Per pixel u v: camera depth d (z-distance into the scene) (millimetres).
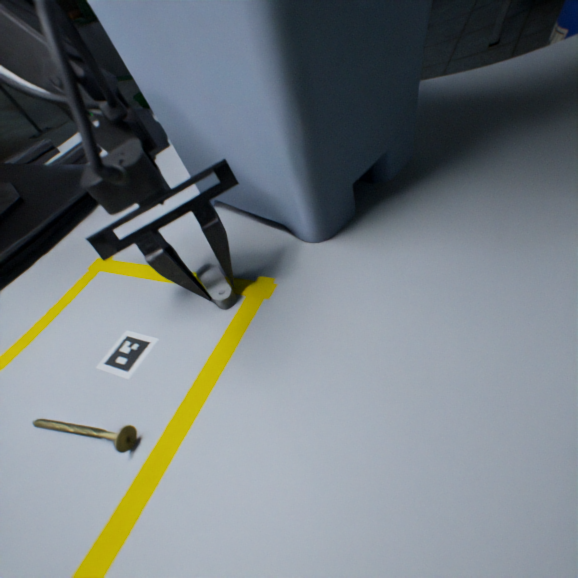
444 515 223
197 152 455
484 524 217
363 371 298
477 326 298
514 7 2385
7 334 467
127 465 303
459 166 441
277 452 275
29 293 518
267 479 264
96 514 284
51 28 202
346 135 360
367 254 387
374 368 298
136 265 494
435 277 342
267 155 359
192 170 502
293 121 313
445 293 327
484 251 346
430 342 299
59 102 290
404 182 451
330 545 229
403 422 264
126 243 353
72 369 395
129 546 262
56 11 214
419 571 211
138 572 251
